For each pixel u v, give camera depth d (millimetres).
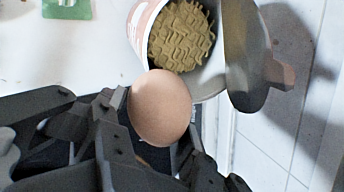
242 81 185
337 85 204
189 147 143
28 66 249
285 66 137
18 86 253
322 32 213
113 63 284
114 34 272
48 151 286
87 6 248
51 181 68
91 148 98
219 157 404
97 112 111
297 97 251
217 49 254
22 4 228
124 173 74
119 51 282
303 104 246
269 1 258
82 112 114
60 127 110
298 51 239
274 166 304
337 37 202
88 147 97
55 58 257
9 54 239
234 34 175
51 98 101
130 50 287
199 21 232
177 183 101
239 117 349
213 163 133
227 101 349
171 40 231
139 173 77
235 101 208
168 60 234
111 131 94
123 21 271
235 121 355
